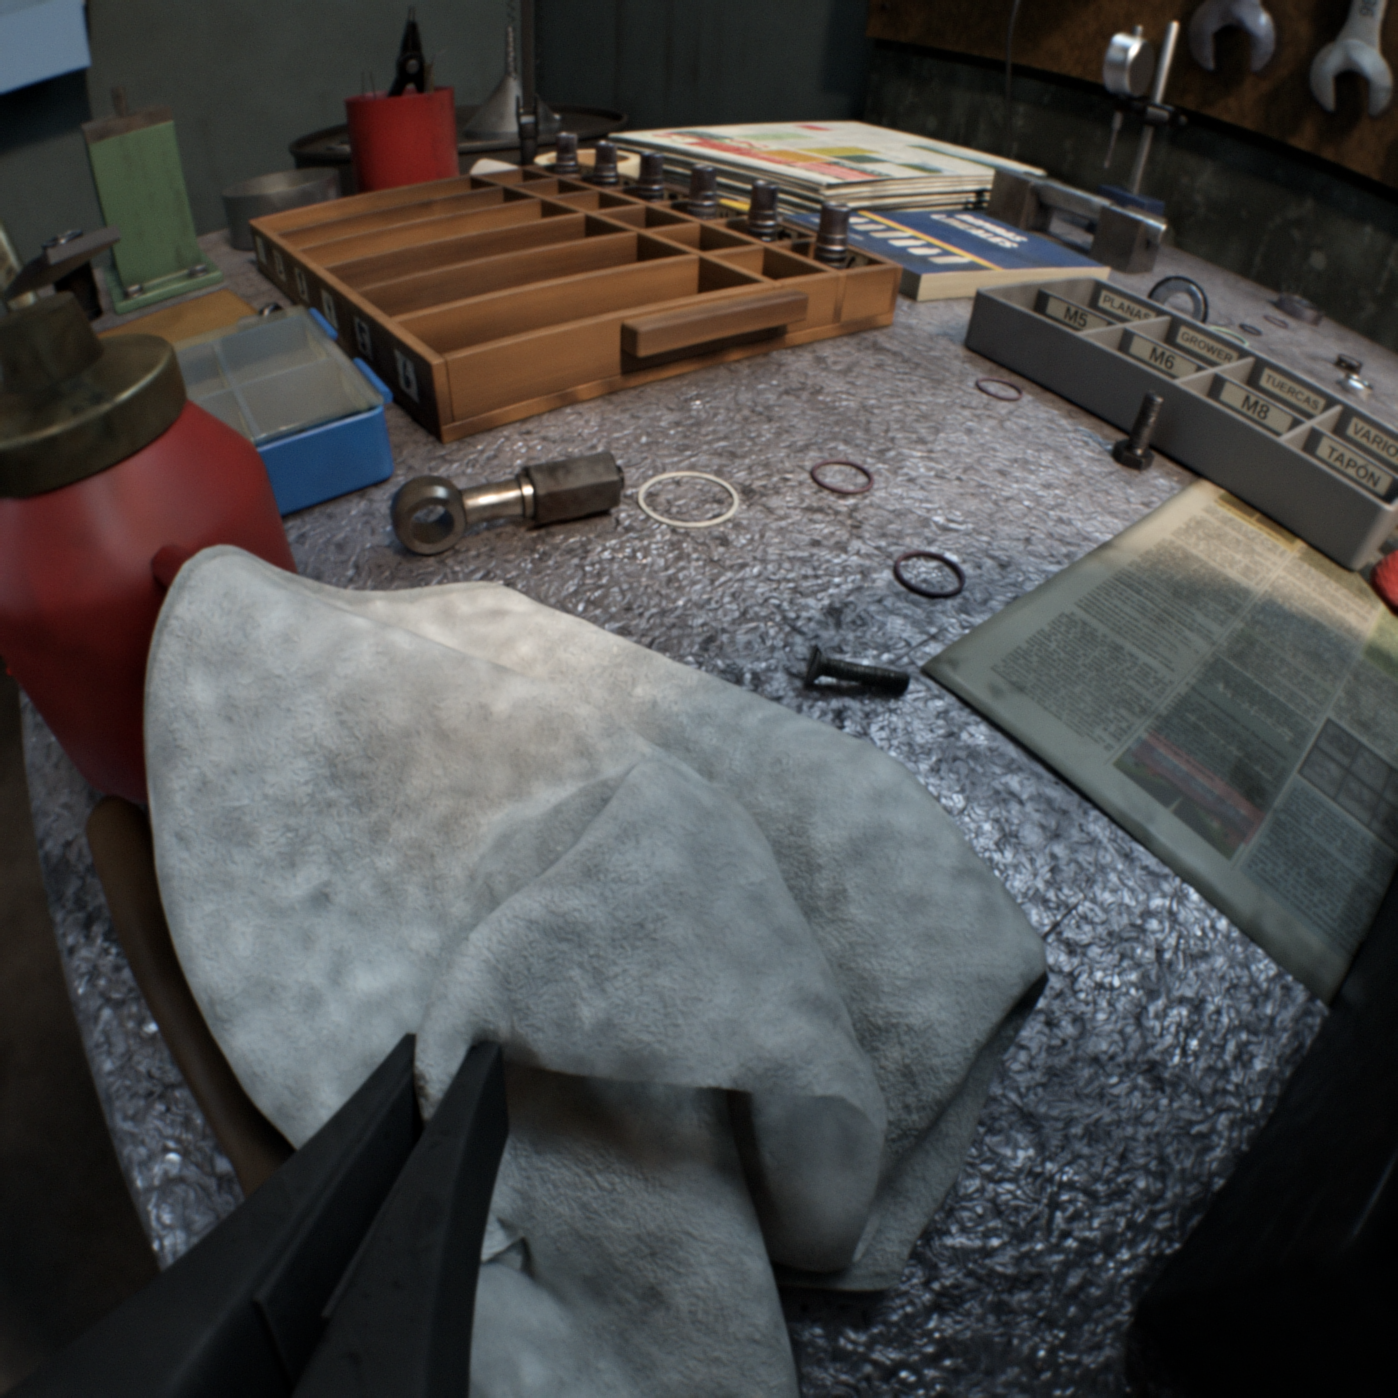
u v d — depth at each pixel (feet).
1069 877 0.604
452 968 0.394
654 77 4.010
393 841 0.493
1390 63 1.446
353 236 1.413
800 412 1.130
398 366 1.047
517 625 0.688
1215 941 0.561
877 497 0.977
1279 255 2.096
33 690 0.510
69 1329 2.171
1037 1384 0.351
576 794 0.478
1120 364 1.130
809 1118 0.385
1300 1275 0.254
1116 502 1.019
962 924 0.450
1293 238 2.029
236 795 0.416
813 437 1.077
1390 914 0.527
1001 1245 0.413
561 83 4.654
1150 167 2.297
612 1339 0.328
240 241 1.749
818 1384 0.359
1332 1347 0.241
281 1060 0.388
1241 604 0.869
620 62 4.148
